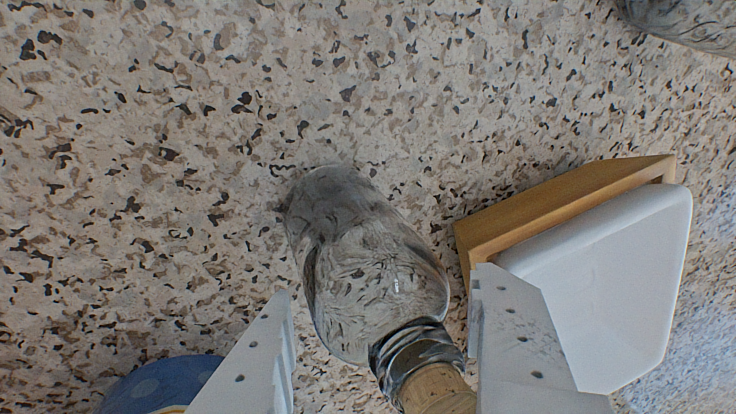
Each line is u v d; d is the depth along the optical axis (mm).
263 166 150
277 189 156
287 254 170
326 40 138
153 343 169
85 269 147
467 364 242
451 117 166
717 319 315
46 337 153
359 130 156
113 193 138
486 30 154
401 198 175
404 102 156
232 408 72
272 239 165
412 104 158
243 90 137
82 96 123
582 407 55
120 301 156
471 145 175
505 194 193
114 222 143
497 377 73
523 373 73
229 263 164
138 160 136
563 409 55
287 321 96
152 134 134
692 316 300
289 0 129
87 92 123
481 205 191
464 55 156
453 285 209
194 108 135
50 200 133
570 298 207
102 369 167
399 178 171
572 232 152
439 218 187
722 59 198
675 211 161
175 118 134
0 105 118
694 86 200
